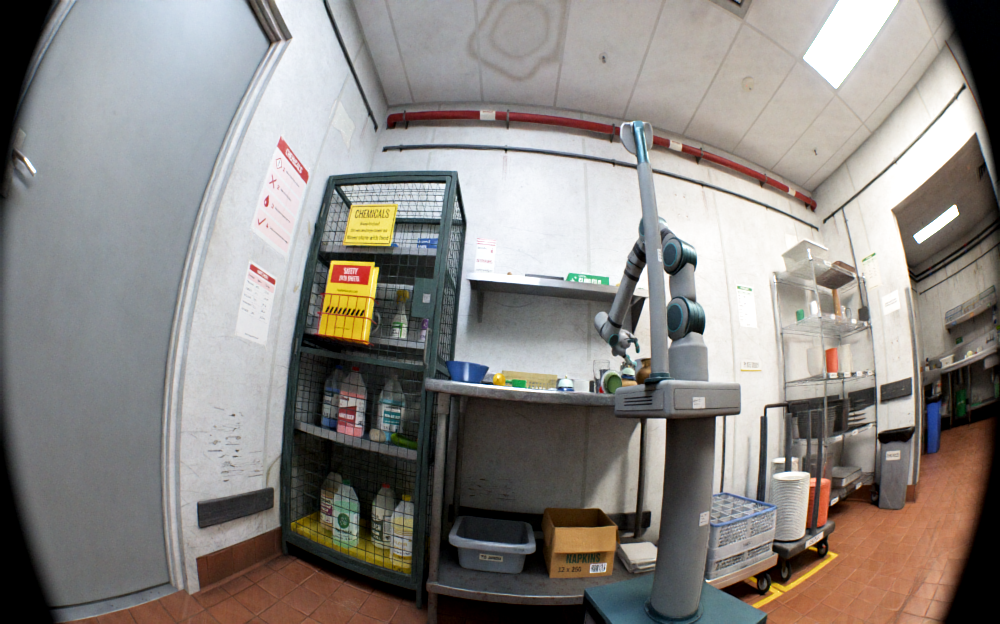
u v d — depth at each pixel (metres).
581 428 1.743
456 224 1.997
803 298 1.863
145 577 0.360
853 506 1.124
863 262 1.403
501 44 1.785
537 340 1.861
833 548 0.849
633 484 1.655
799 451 1.590
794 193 1.997
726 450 1.657
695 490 0.685
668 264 0.921
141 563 0.364
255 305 1.101
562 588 1.026
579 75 1.929
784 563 0.914
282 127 1.133
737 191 2.084
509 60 1.897
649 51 1.617
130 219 0.455
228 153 0.858
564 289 1.784
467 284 1.947
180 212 0.692
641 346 1.834
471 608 1.181
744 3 1.036
